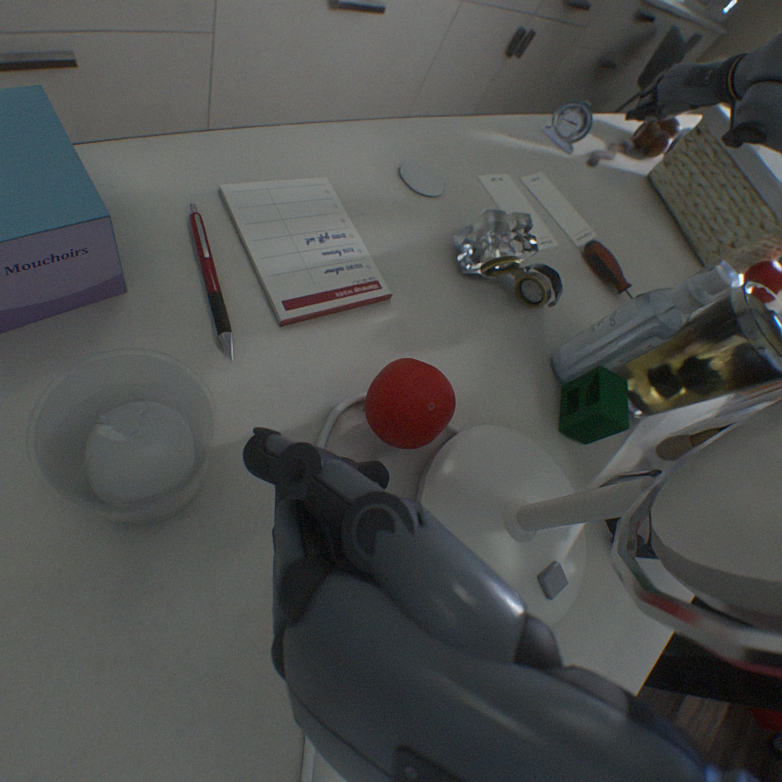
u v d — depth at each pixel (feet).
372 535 0.375
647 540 1.201
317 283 1.112
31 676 0.613
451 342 1.233
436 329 1.232
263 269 1.067
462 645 0.302
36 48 3.217
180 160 1.146
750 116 1.624
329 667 0.326
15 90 0.760
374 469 0.594
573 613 1.012
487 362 1.253
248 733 0.687
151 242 1.008
